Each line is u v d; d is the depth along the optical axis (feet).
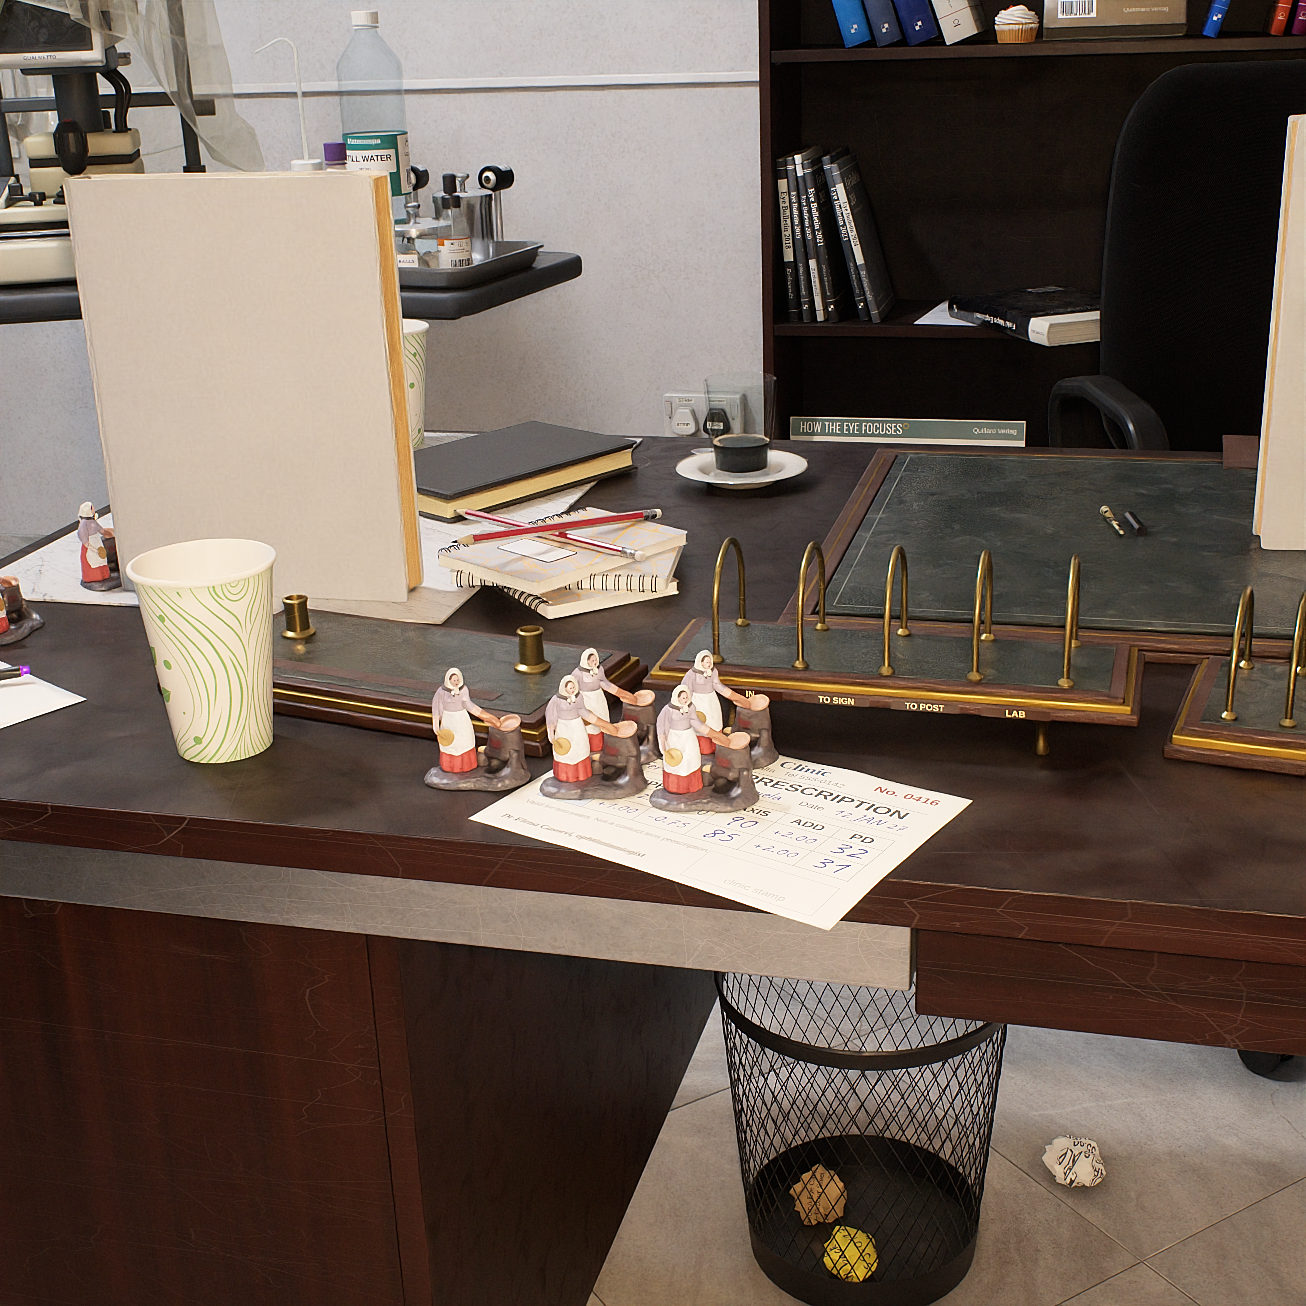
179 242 3.817
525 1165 3.911
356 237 3.724
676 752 2.947
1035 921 2.662
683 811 2.938
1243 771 3.021
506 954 3.701
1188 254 6.942
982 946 2.787
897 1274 5.439
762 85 9.162
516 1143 3.840
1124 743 3.148
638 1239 5.664
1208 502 4.380
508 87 10.464
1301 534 3.978
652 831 2.877
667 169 10.423
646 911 2.927
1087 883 2.666
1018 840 2.807
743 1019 5.062
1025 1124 6.165
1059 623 3.604
